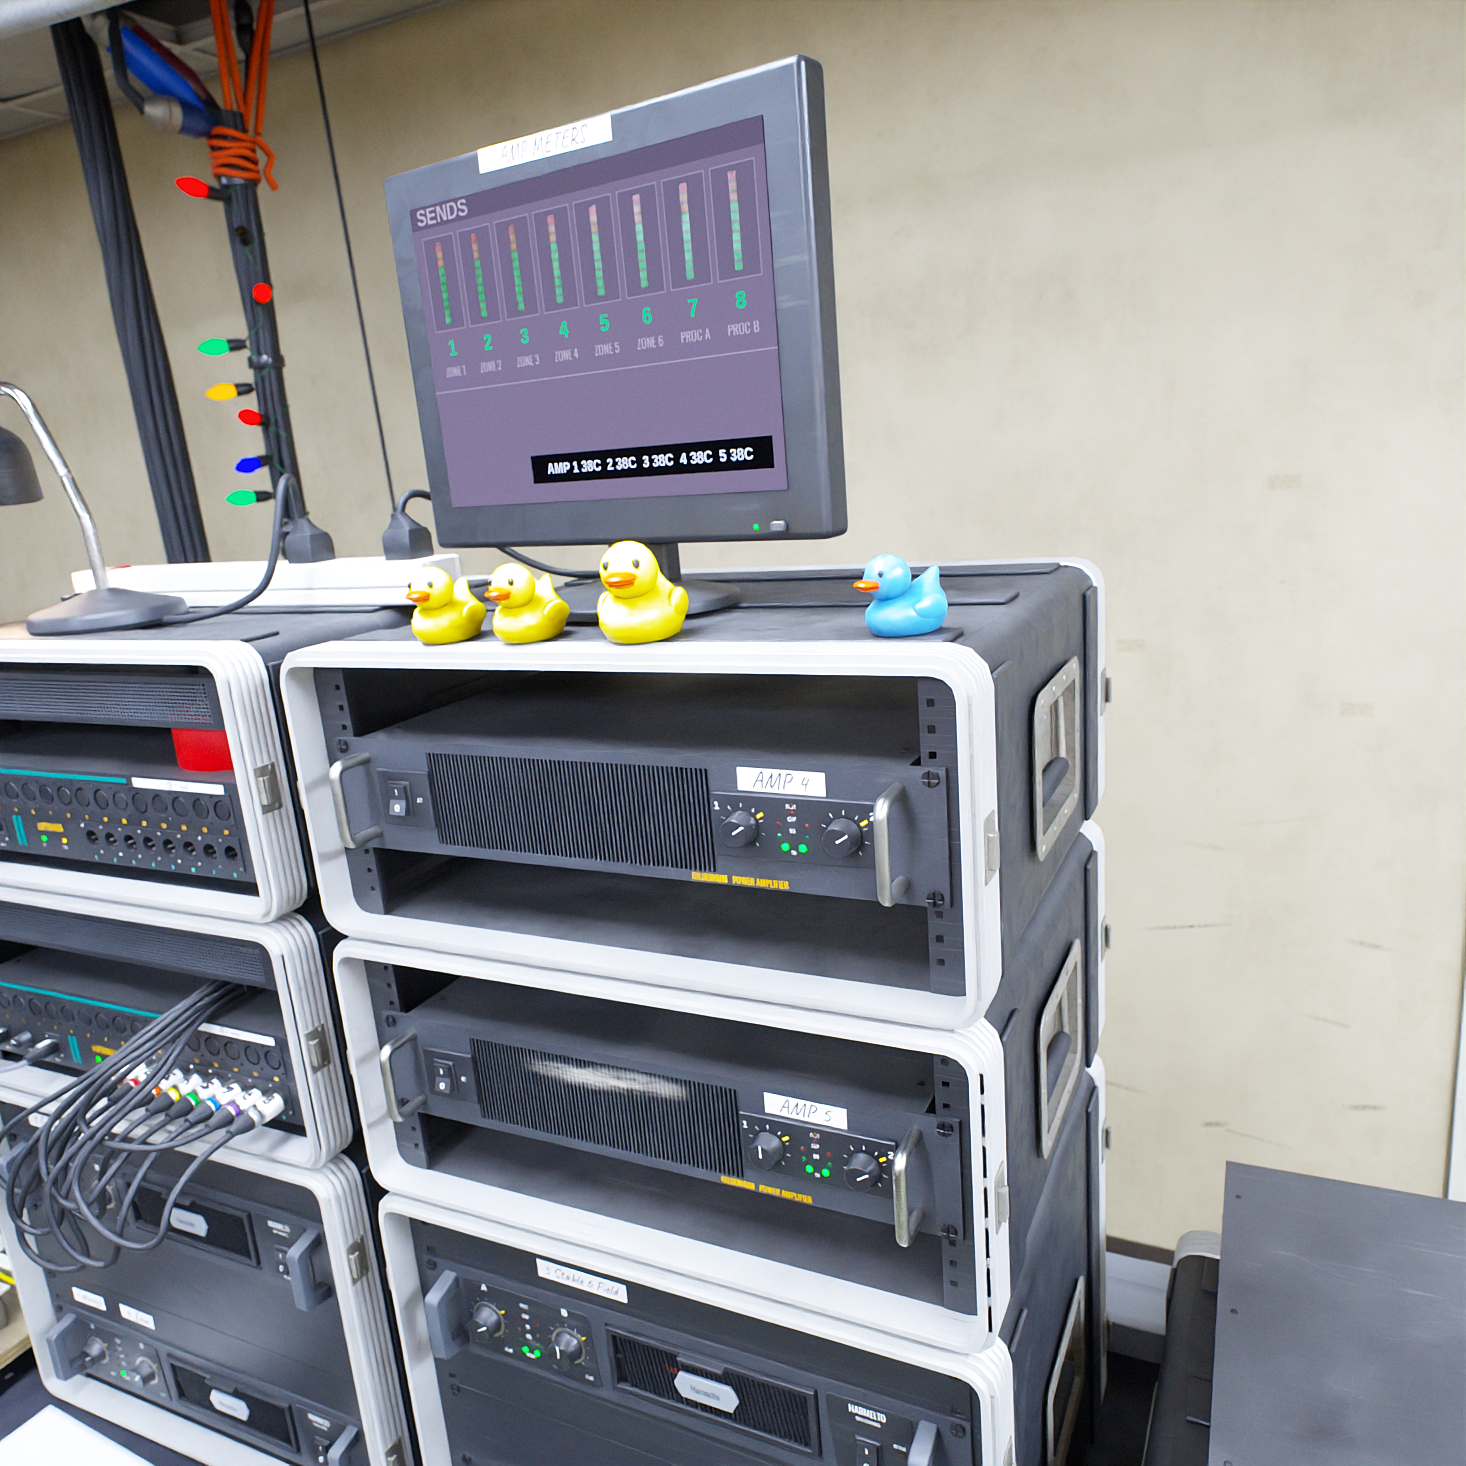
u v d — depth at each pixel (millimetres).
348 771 893
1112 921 2275
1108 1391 1225
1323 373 1873
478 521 980
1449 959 2025
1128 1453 1152
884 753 717
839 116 2097
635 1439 953
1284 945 2142
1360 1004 2111
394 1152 992
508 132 2395
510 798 830
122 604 1078
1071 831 923
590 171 825
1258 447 1941
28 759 1109
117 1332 1284
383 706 960
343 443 2811
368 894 927
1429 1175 2139
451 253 918
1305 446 1911
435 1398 1055
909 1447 821
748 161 754
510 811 831
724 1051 842
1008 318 2061
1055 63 1923
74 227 3012
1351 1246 952
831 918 846
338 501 2868
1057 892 913
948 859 688
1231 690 2063
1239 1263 943
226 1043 1060
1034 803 790
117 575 1235
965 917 667
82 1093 1012
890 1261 831
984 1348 750
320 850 903
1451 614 1884
